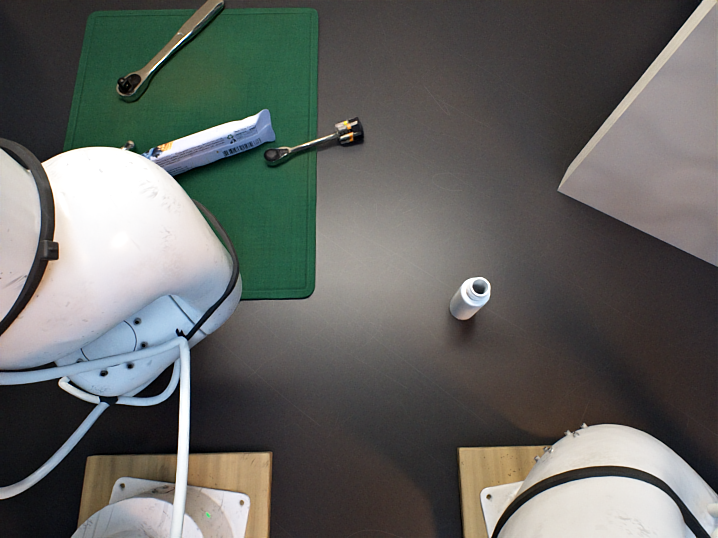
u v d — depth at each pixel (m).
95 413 0.310
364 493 0.474
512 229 0.555
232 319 0.524
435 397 0.500
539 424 0.493
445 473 0.479
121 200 0.212
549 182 0.572
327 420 0.494
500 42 0.631
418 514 0.468
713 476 0.478
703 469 0.480
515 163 0.580
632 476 0.177
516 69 0.619
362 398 0.500
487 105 0.603
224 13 0.641
